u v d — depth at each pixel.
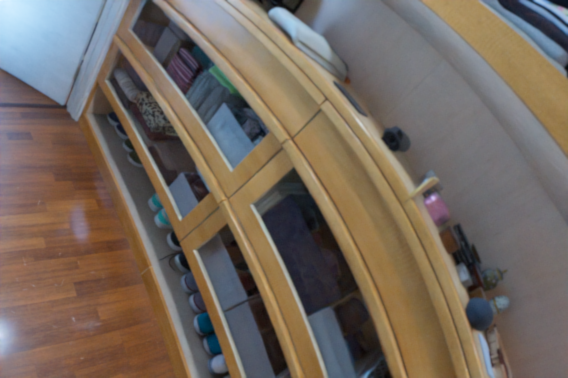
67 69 1.719
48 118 1.840
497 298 0.346
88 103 1.760
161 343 1.340
